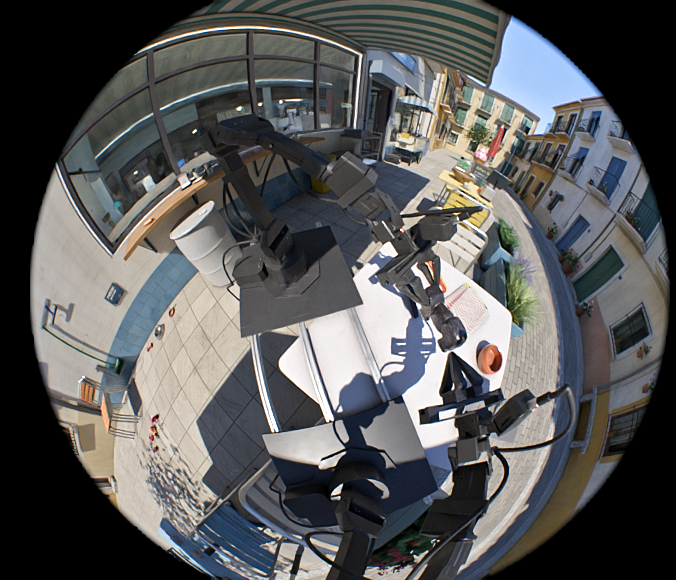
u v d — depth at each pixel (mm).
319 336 431
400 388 367
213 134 110
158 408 525
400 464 233
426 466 221
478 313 468
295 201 2080
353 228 1782
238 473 479
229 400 815
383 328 453
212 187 1036
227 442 620
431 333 449
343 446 264
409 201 2274
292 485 179
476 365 392
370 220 278
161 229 749
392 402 326
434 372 388
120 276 430
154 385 635
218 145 133
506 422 70
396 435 280
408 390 363
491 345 381
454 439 273
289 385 950
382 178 2730
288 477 197
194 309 1146
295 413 851
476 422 114
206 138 110
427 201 2369
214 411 734
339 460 236
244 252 541
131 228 444
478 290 546
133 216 455
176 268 1081
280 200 1964
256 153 1013
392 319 468
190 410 667
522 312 732
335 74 2371
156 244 756
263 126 144
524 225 3049
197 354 942
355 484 161
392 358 409
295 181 254
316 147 1796
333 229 1756
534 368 949
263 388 326
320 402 325
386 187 2488
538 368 937
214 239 927
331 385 366
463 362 202
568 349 967
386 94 1803
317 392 337
